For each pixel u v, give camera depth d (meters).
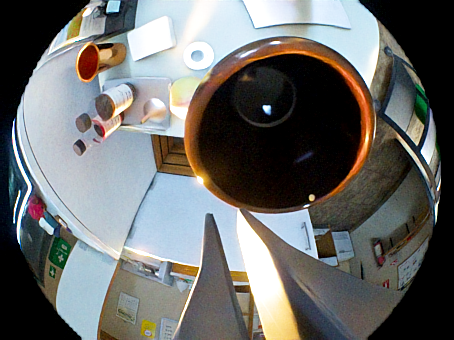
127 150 0.544
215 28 0.190
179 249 0.608
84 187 0.317
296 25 0.164
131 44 0.185
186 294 1.559
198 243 0.641
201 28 0.190
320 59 0.073
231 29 0.191
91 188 0.351
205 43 0.209
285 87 0.250
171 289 1.567
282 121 0.300
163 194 0.812
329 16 0.118
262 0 0.133
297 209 0.188
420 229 0.516
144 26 0.162
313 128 0.221
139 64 0.236
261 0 0.133
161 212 0.730
